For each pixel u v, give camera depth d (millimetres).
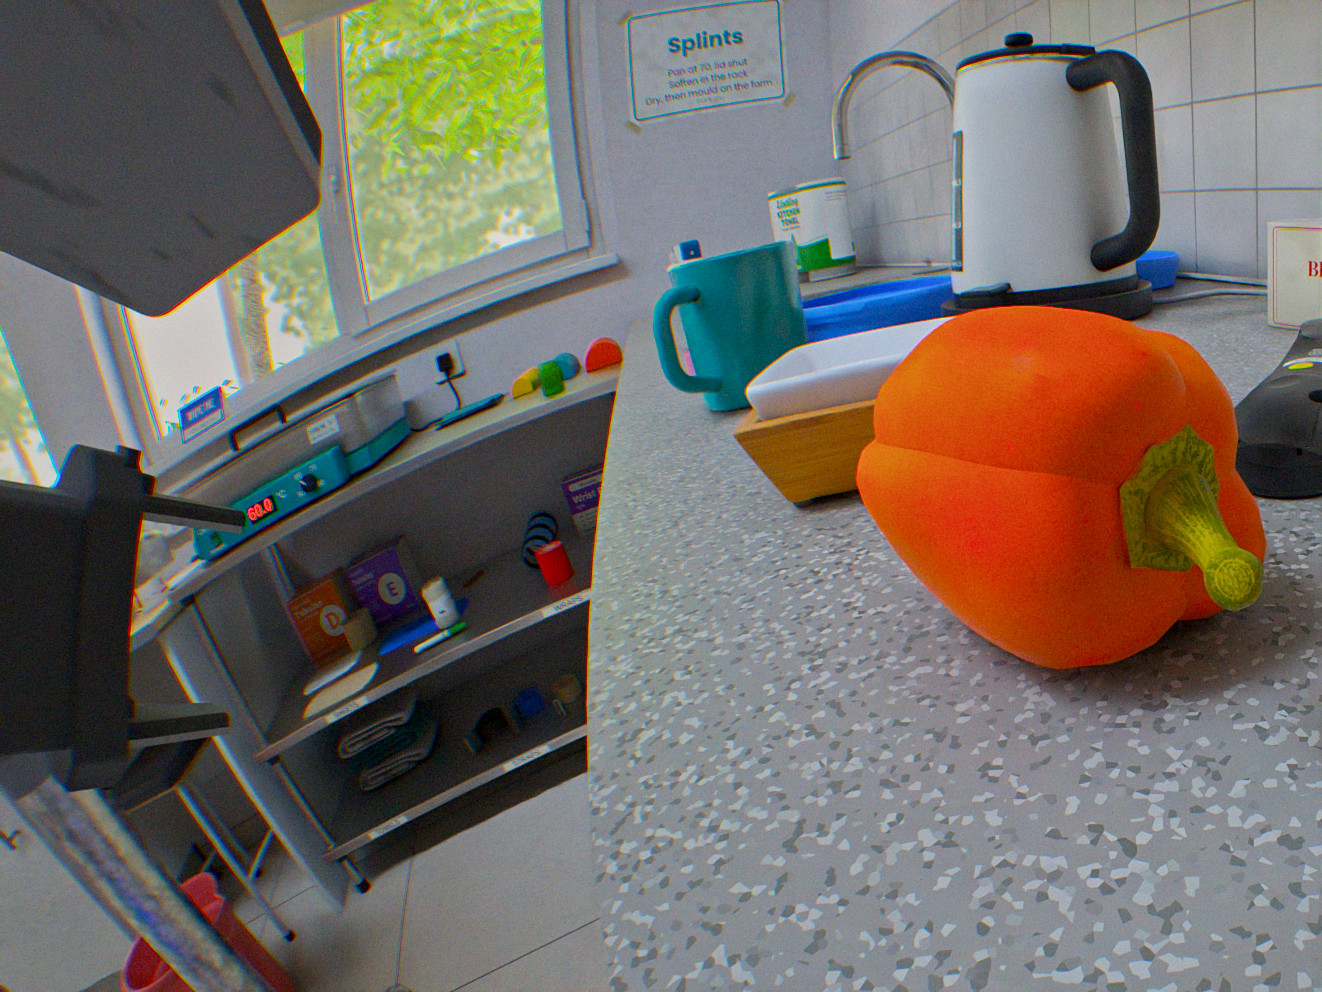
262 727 705
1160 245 826
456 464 1191
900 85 1186
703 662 162
